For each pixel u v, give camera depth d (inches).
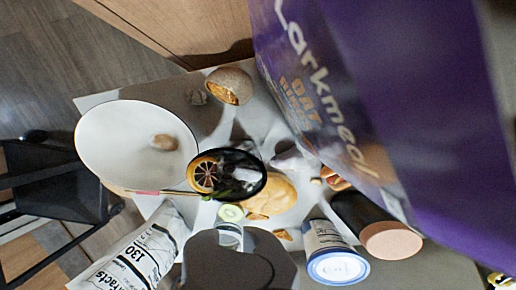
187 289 3.73
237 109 12.45
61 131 45.01
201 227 15.98
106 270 8.83
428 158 1.99
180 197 15.09
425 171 2.13
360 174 4.07
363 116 2.52
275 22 3.52
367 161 3.29
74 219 44.27
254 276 3.72
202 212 15.45
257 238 5.78
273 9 3.25
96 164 11.13
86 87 41.08
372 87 2.08
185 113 12.77
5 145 38.58
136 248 10.52
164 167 12.55
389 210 3.64
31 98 42.72
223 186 7.00
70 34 37.70
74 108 42.87
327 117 3.89
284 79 5.53
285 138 12.90
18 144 38.13
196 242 5.44
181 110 12.71
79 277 7.96
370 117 2.38
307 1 2.17
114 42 37.68
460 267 12.91
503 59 2.75
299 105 5.63
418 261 13.93
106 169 11.37
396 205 3.18
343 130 3.48
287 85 5.62
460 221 2.10
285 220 15.19
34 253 47.05
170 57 12.41
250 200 12.49
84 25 36.99
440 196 2.15
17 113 44.18
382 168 2.91
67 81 40.90
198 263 4.23
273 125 12.65
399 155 2.34
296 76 4.23
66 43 38.32
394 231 9.35
